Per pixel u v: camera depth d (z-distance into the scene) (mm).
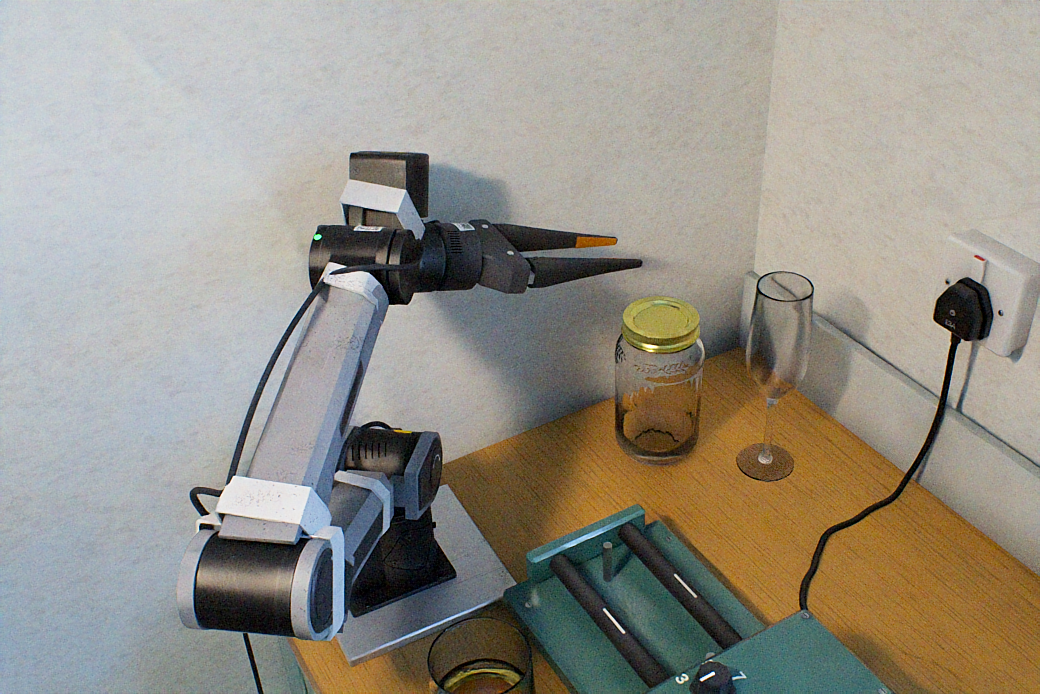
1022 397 1037
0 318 893
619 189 1161
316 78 931
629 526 1028
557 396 1264
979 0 939
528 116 1058
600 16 1045
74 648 1090
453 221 1073
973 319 987
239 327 1009
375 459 962
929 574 1052
